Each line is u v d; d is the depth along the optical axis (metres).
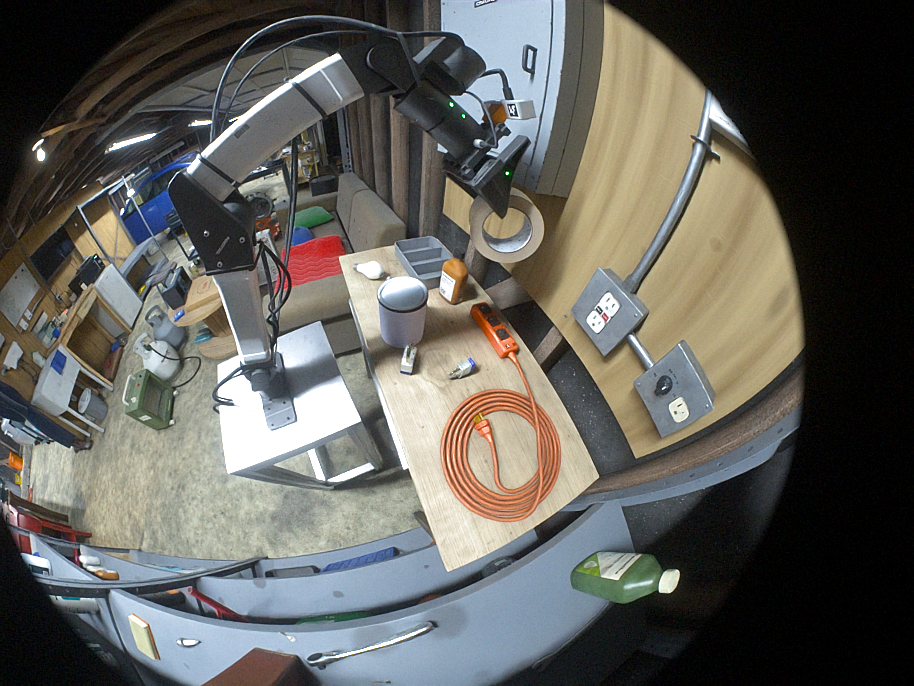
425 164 0.748
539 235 0.284
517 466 0.404
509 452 0.421
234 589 0.434
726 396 0.092
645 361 0.228
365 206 1.249
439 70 0.127
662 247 0.164
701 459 0.131
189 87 0.748
